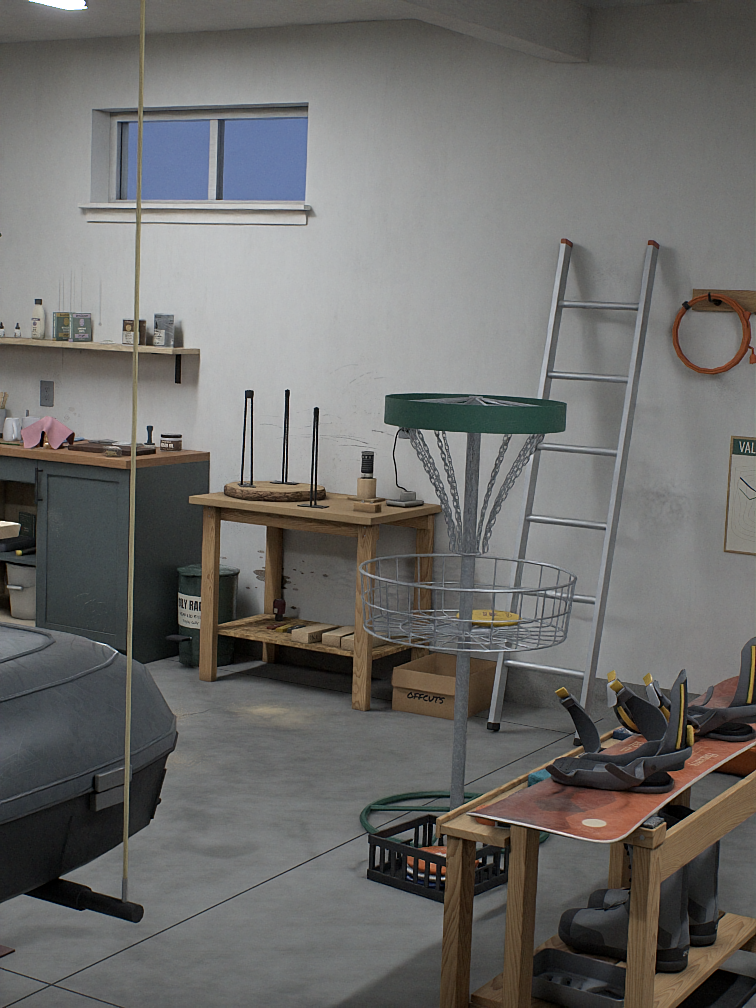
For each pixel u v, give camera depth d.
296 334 7.275
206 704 6.652
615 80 6.413
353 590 7.234
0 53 8.021
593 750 3.665
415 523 6.953
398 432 6.957
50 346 7.751
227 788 5.552
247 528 7.501
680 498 6.421
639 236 6.416
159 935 4.279
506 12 5.853
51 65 7.863
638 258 6.426
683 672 3.430
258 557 7.483
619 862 4.269
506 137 6.672
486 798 3.659
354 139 7.038
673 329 6.306
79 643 3.180
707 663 6.421
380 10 6.670
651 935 3.309
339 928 4.372
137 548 7.196
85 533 7.270
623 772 3.269
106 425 7.876
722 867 4.957
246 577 7.527
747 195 6.183
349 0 6.466
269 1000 3.914
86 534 7.267
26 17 7.189
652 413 6.451
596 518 6.611
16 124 8.007
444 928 3.523
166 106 7.534
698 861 3.862
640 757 3.550
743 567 6.314
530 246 6.658
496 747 6.181
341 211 7.102
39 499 7.353
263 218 7.298
